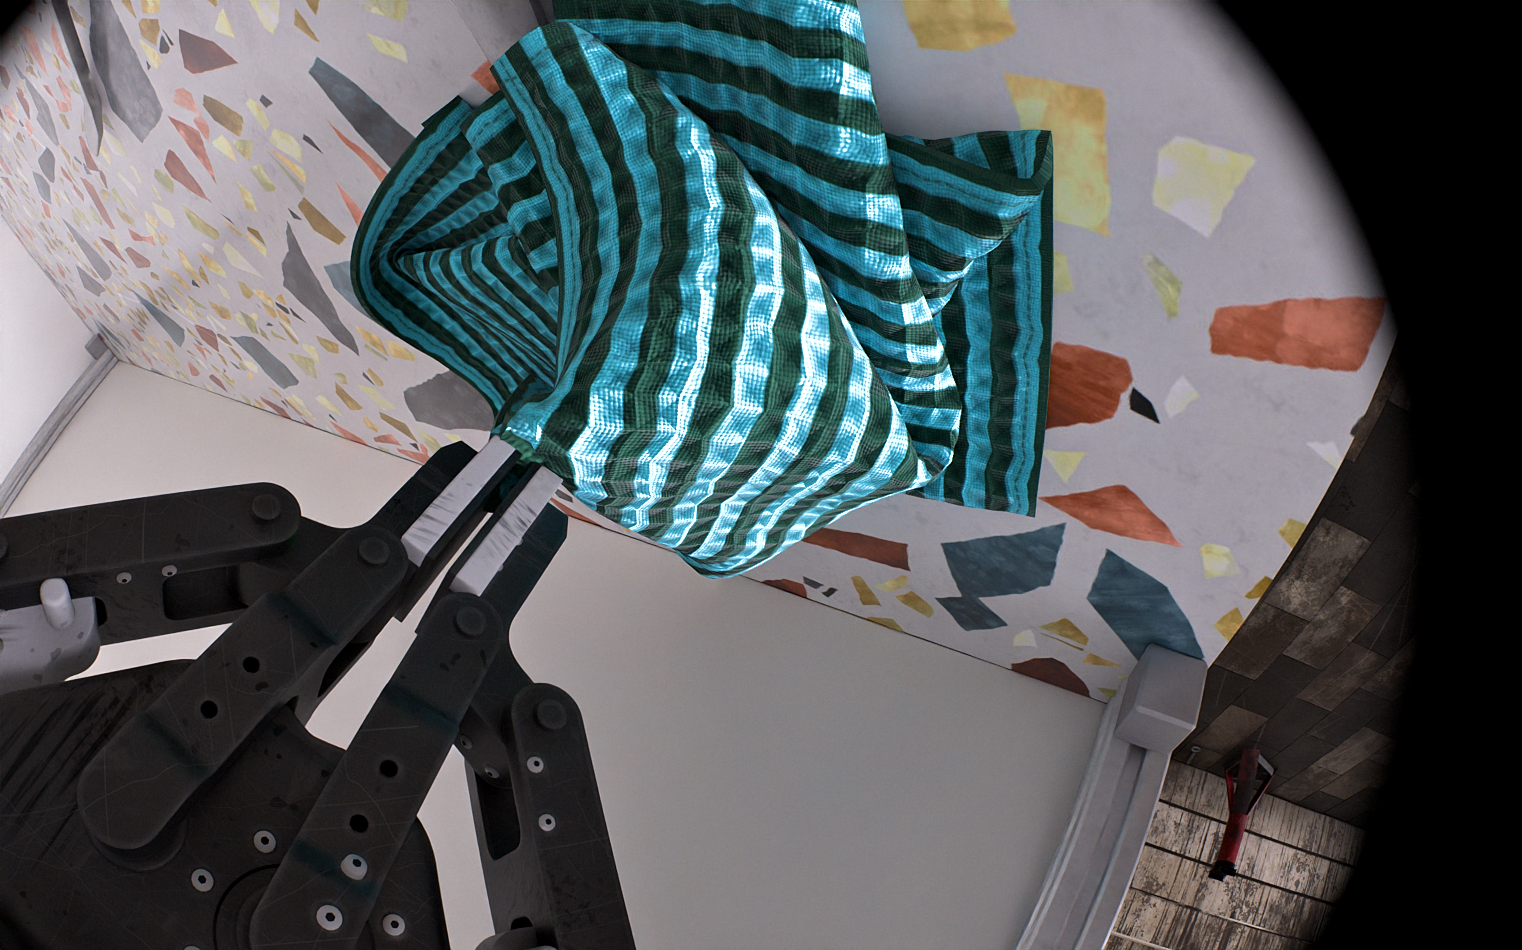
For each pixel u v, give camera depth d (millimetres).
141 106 256
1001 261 133
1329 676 976
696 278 132
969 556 230
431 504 125
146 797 67
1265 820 1389
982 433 172
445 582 121
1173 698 186
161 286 477
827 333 139
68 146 342
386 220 219
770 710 301
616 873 100
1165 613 186
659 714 316
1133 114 87
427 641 108
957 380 166
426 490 131
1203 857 1435
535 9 133
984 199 109
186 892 69
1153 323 120
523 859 100
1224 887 1349
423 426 410
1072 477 173
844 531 264
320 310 352
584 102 135
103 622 95
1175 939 1339
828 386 141
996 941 213
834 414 144
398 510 125
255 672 90
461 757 334
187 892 69
